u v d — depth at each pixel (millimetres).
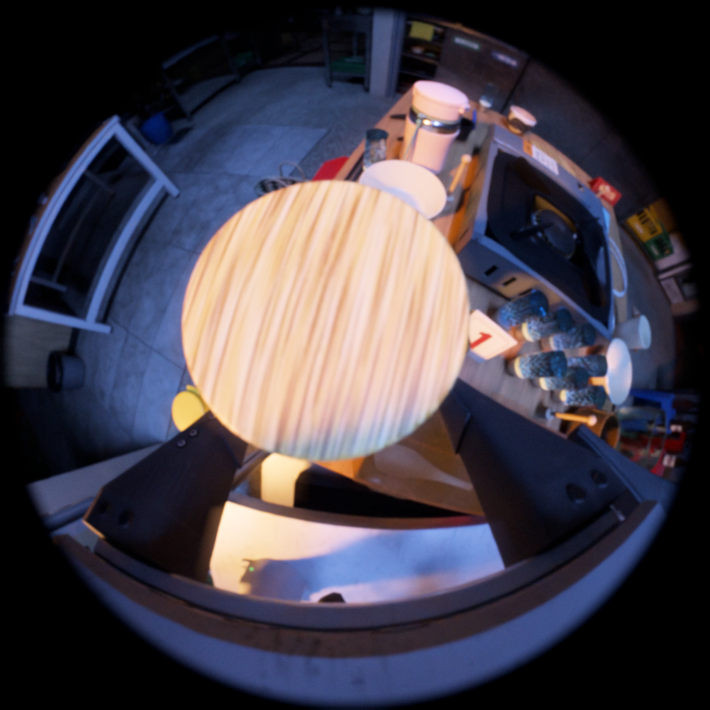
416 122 199
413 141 234
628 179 642
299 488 750
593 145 663
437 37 545
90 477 435
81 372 987
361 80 1226
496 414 58
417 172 266
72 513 263
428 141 226
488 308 298
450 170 317
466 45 492
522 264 215
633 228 993
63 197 345
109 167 1201
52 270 951
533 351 293
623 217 986
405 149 265
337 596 59
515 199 236
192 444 52
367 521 451
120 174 1177
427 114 186
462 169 222
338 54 1315
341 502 746
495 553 407
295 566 409
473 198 259
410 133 229
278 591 325
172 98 1106
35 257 331
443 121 187
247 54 989
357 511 744
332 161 620
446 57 666
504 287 269
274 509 445
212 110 1213
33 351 608
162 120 961
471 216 243
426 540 415
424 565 409
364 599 400
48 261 825
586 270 211
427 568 408
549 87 484
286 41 1120
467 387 74
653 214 747
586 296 226
